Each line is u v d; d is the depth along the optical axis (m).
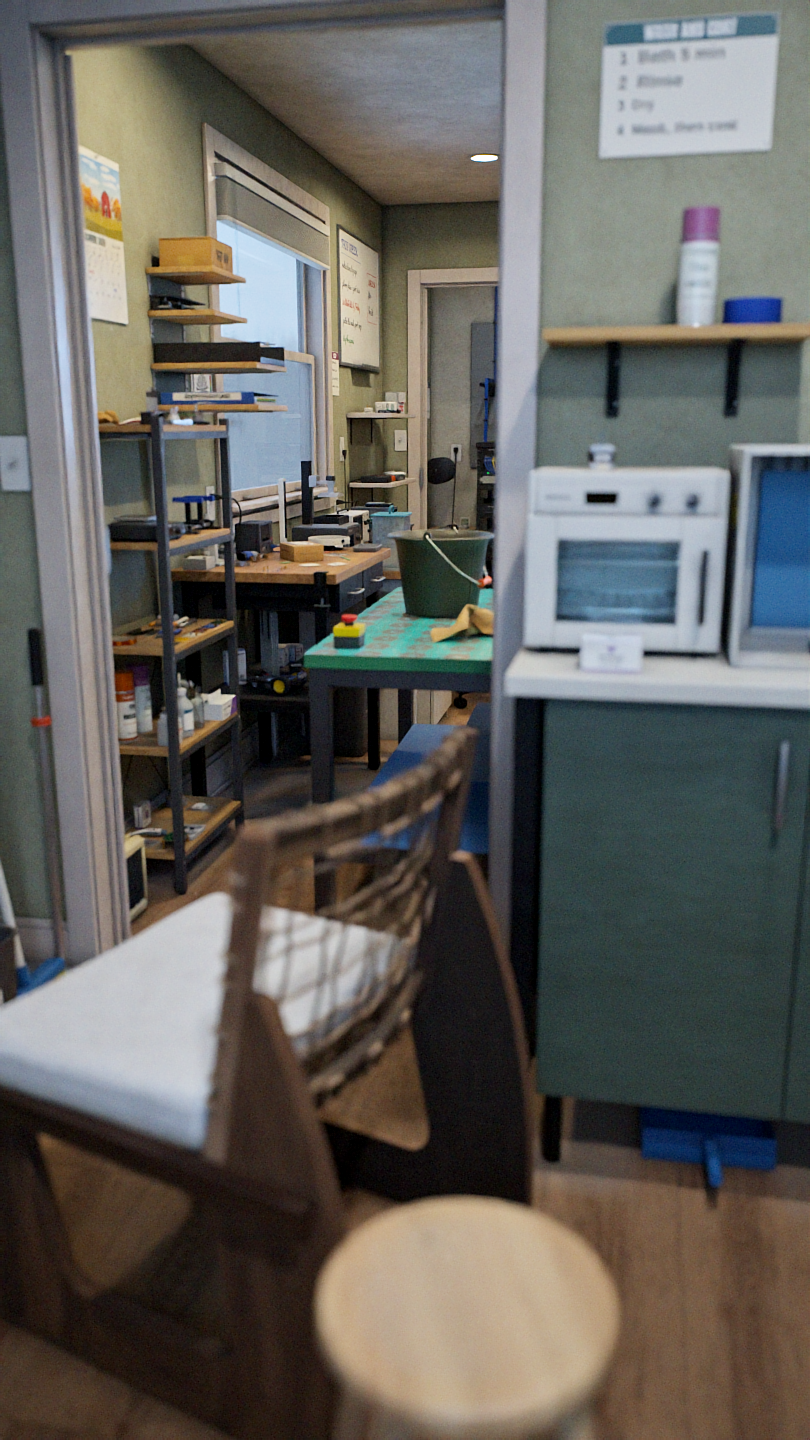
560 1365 0.928
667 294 2.166
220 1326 1.703
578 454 2.267
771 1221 1.924
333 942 1.844
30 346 2.419
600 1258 1.840
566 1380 0.912
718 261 2.135
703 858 1.842
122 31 2.293
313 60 3.822
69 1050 1.538
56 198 2.388
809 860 1.809
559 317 2.214
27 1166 1.606
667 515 2.140
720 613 1.908
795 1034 1.882
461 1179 1.891
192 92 3.711
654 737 1.811
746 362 2.167
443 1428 0.886
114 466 3.288
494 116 4.520
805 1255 1.845
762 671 1.827
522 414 2.255
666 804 1.833
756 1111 1.928
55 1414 1.552
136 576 3.465
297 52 3.740
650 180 2.125
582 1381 0.915
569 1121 2.202
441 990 1.829
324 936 1.465
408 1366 0.928
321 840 1.360
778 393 2.169
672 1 2.050
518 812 1.890
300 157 4.857
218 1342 1.524
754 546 2.135
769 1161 2.052
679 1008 1.911
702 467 2.227
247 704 3.750
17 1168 1.618
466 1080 1.843
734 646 1.841
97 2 2.228
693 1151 2.071
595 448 2.046
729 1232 1.898
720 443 2.210
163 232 3.542
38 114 2.317
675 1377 1.609
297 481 5.167
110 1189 2.011
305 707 3.713
